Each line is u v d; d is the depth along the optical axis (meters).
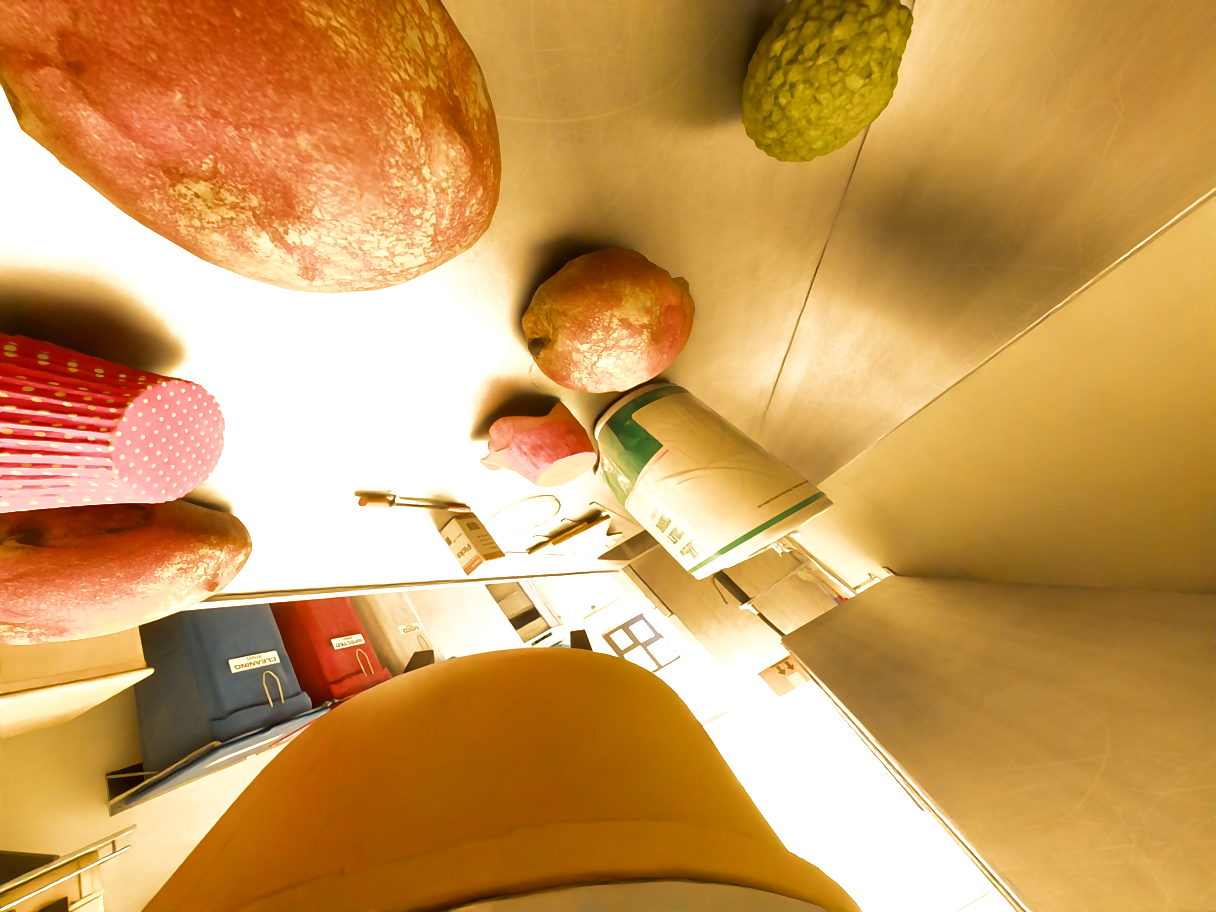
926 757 0.284
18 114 0.073
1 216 0.100
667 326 0.206
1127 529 0.307
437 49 0.085
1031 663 0.318
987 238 0.216
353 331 0.172
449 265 0.168
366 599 1.729
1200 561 0.282
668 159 0.176
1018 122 0.173
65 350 0.116
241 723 1.011
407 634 1.725
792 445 0.648
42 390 0.102
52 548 0.154
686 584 1.535
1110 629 0.305
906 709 0.350
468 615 2.442
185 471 0.136
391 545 0.371
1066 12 0.143
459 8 0.108
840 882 1.036
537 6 0.115
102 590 0.163
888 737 0.328
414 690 0.061
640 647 3.939
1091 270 0.193
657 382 0.355
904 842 1.044
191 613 1.145
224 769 1.144
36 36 0.063
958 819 0.227
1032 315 0.229
